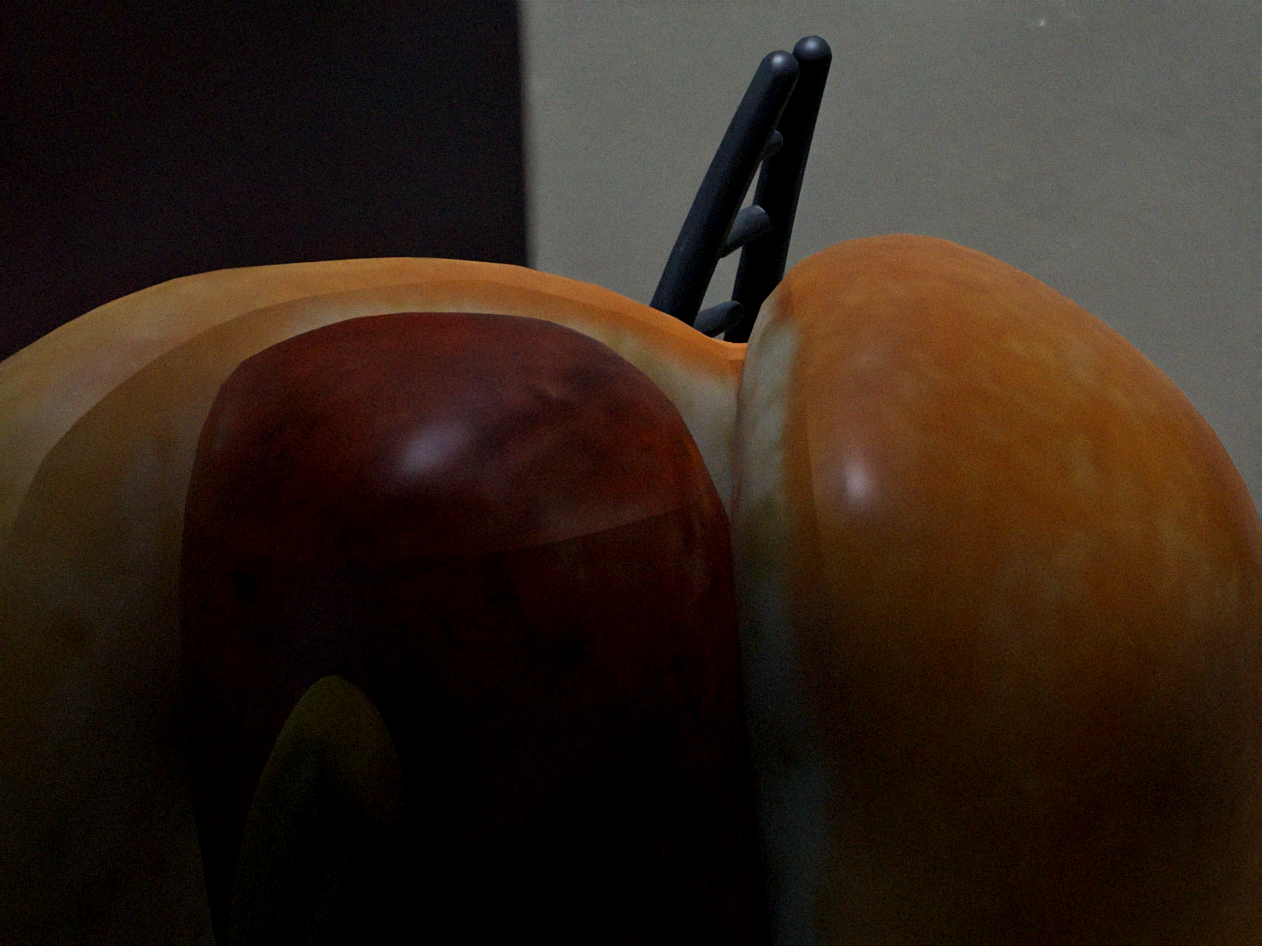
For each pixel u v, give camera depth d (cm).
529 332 12.1
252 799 11.9
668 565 11.7
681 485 11.9
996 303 12.0
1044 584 11.1
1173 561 11.6
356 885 11.2
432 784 11.5
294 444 11.7
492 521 11.4
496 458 11.5
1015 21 25.4
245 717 11.8
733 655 12.1
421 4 28.2
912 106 26.1
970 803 11.0
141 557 12.6
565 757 11.6
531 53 27.8
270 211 29.8
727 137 23.6
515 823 11.6
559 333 12.2
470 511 11.4
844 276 12.1
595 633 11.5
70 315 31.4
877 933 11.2
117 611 12.5
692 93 27.1
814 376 11.5
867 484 11.0
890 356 11.5
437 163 28.6
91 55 30.3
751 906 12.3
